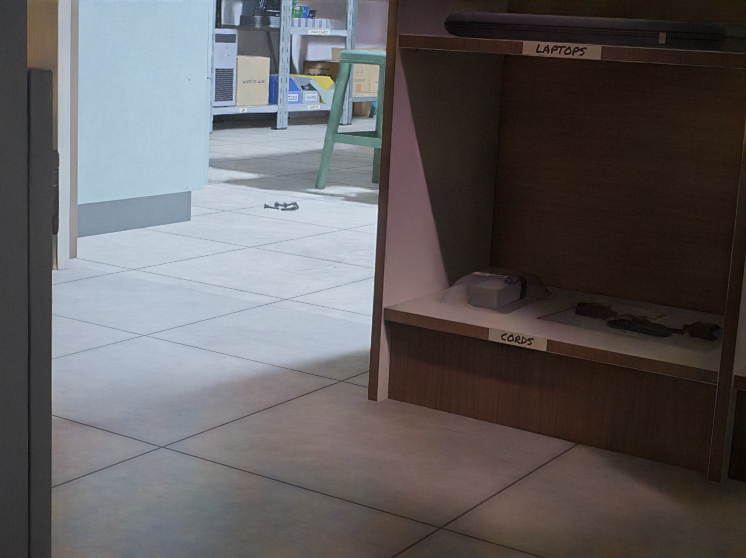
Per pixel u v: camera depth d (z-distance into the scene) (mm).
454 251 1934
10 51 643
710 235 1838
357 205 3771
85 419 1661
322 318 2301
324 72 6859
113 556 1247
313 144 5597
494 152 1998
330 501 1421
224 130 6062
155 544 1281
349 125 6764
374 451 1596
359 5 7493
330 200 3847
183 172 3271
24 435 690
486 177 1987
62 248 2540
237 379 1883
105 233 3063
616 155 1900
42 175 676
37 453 704
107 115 3009
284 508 1393
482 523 1380
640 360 1580
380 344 1788
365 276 2708
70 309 2268
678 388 1583
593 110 1910
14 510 692
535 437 1685
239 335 2146
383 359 1800
